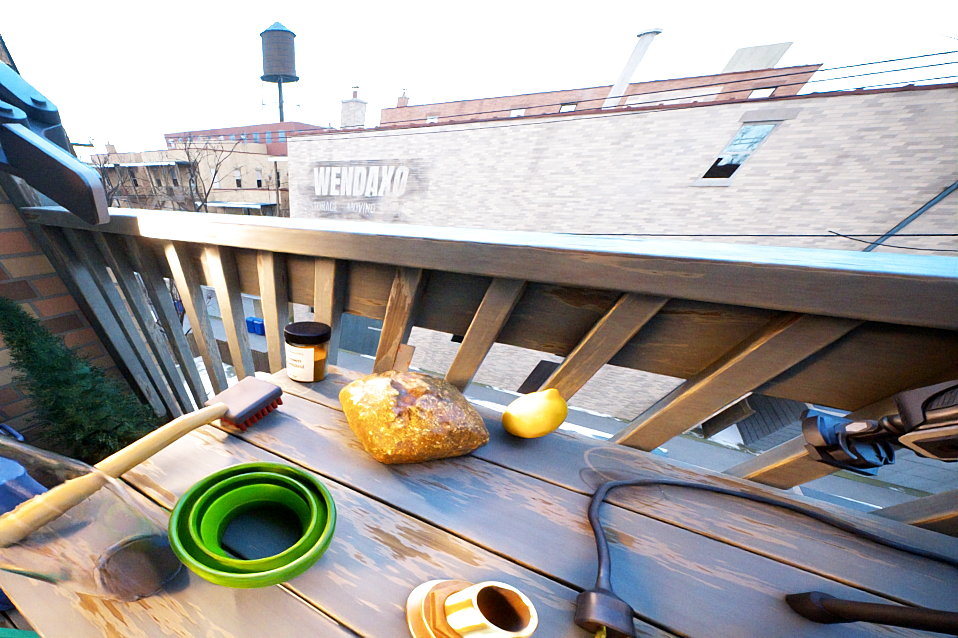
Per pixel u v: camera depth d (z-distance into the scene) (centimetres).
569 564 25.7
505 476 33.5
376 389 34.5
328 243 40.5
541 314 38.9
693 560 26.0
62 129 13.1
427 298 44.9
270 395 38.5
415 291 41.8
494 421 41.3
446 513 29.7
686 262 25.7
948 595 23.9
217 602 23.3
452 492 31.7
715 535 27.9
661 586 24.3
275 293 55.0
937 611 18.0
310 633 21.7
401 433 31.3
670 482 32.1
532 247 30.2
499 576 24.9
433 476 33.4
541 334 40.4
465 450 33.5
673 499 31.1
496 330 39.8
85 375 86.9
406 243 35.7
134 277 79.3
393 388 33.3
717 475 33.7
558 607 23.1
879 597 23.7
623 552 26.6
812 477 33.4
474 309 42.6
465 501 30.8
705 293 26.3
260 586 20.0
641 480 32.2
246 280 60.7
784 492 31.9
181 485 32.3
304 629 21.9
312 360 44.9
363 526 28.5
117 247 73.0
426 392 32.5
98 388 93.6
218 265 57.3
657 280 27.3
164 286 74.9
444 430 31.3
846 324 25.4
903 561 26.1
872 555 26.5
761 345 28.7
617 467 34.6
